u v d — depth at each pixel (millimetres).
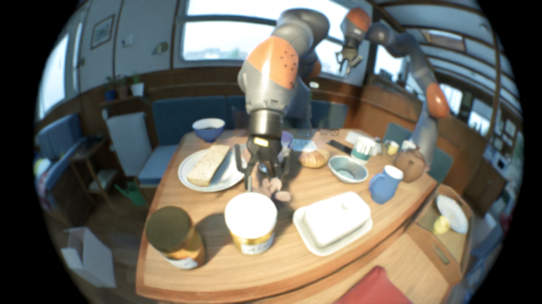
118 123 727
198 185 311
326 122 1403
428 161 587
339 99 1425
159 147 939
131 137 839
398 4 701
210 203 298
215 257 192
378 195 324
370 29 503
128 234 599
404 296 99
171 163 396
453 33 445
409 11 736
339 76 1322
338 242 235
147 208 874
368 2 920
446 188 326
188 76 923
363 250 220
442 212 247
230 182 346
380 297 117
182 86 874
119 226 605
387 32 449
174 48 771
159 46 647
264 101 286
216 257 193
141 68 725
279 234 255
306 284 179
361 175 409
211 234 231
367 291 129
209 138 503
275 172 325
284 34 346
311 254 220
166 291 107
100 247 293
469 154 432
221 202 306
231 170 405
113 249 418
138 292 76
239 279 166
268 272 185
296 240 246
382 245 224
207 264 177
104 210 625
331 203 263
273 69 278
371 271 168
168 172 358
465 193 1154
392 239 233
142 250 150
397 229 256
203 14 682
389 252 204
